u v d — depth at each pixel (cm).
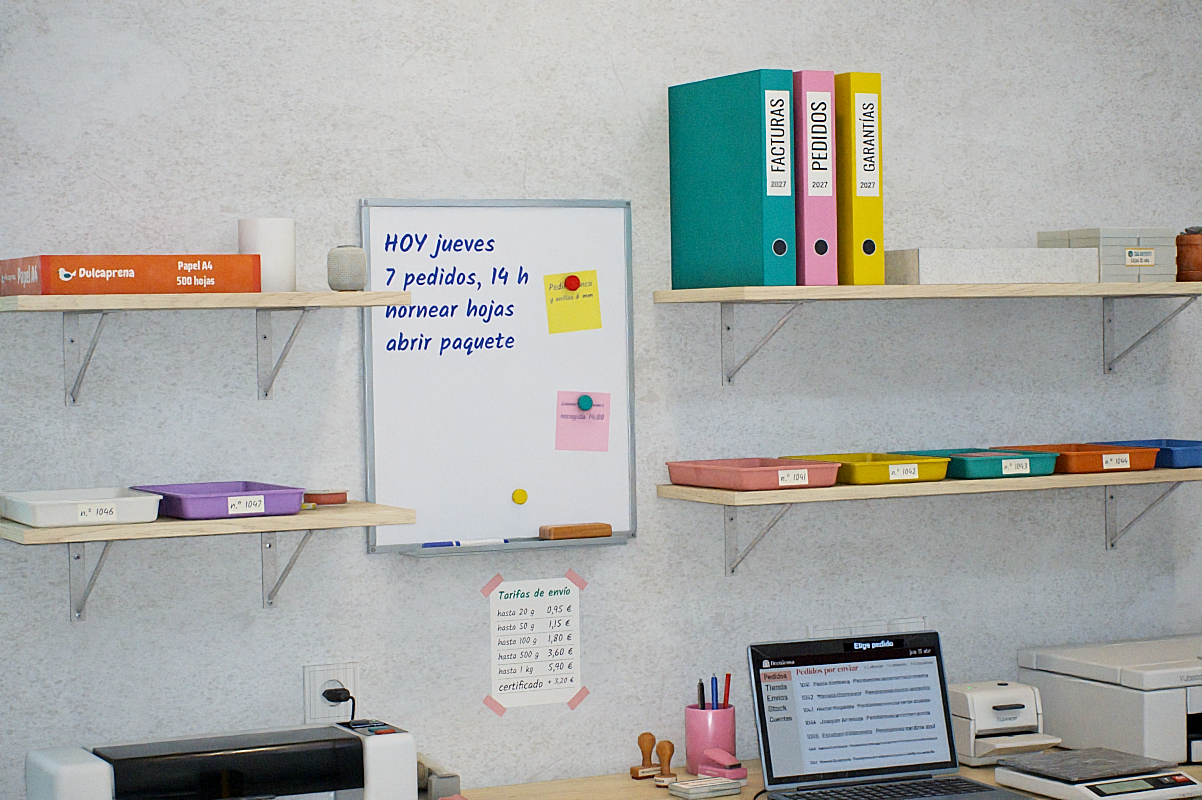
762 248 362.9
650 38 386.0
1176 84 430.6
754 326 395.0
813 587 400.7
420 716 371.4
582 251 380.5
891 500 406.8
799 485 371.4
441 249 370.4
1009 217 415.9
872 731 367.4
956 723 385.6
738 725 395.1
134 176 350.9
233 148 357.1
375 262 365.8
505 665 377.2
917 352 408.5
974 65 412.3
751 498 366.7
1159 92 429.1
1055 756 368.8
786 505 376.9
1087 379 423.6
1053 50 419.2
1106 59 424.0
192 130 354.4
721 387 392.6
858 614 404.5
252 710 359.9
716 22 391.0
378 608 368.1
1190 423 433.4
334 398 364.5
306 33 361.6
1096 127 423.4
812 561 400.5
